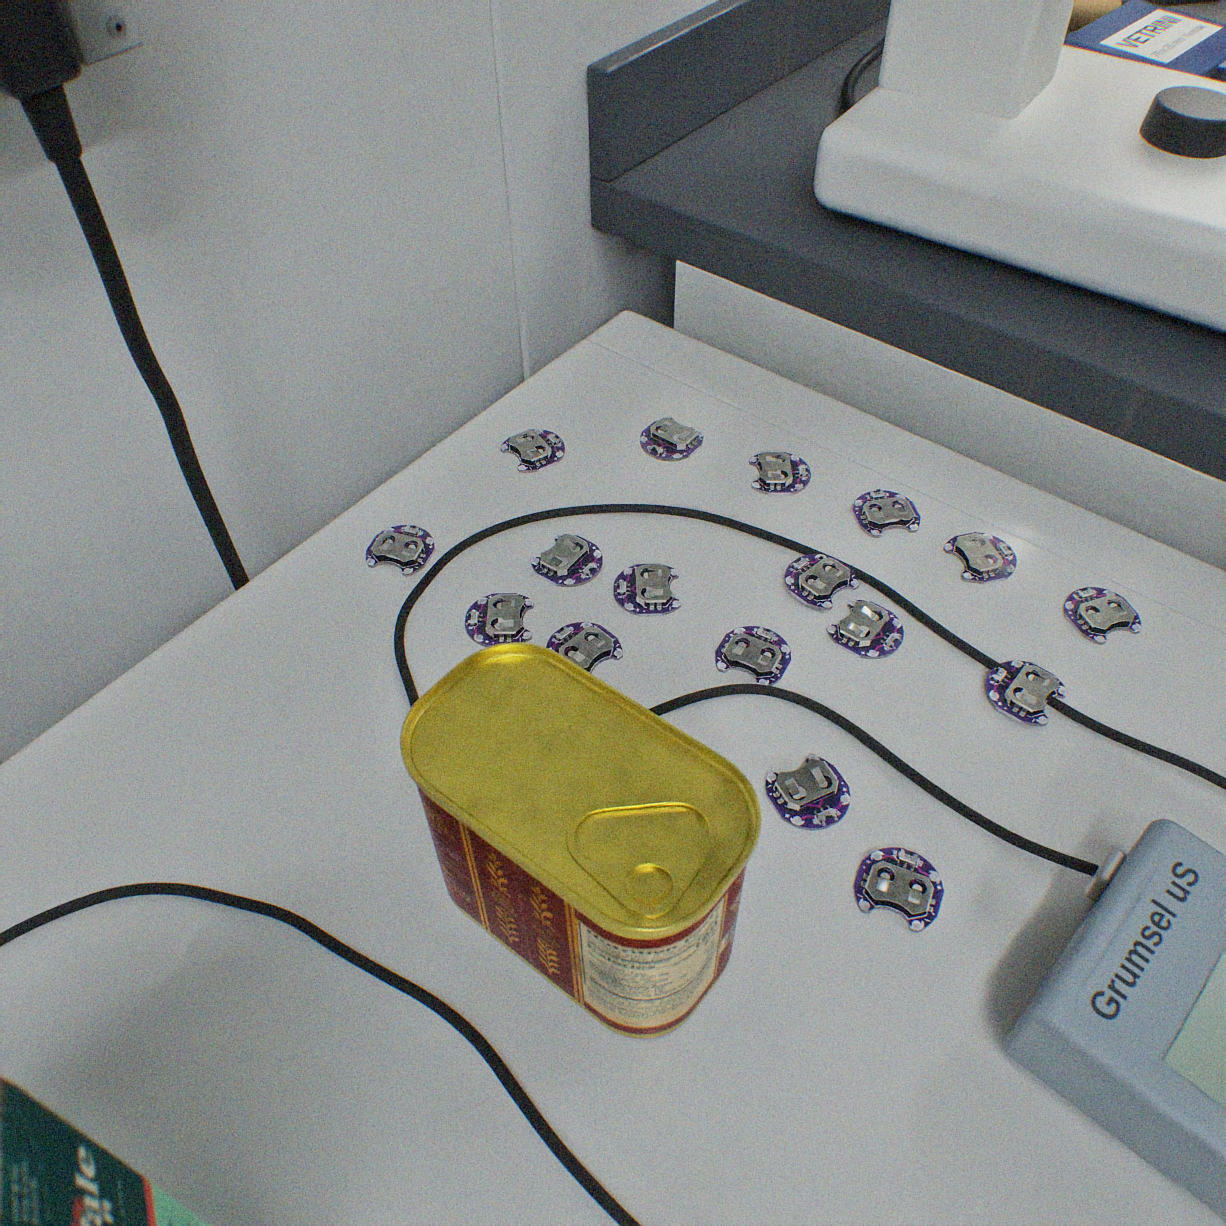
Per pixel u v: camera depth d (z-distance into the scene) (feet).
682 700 1.313
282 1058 1.043
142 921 1.141
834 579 1.428
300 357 1.574
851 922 1.131
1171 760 1.222
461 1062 1.039
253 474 1.608
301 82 1.354
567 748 0.969
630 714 0.993
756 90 2.120
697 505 1.564
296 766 1.272
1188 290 1.501
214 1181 0.969
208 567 1.623
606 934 0.880
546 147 1.785
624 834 0.909
